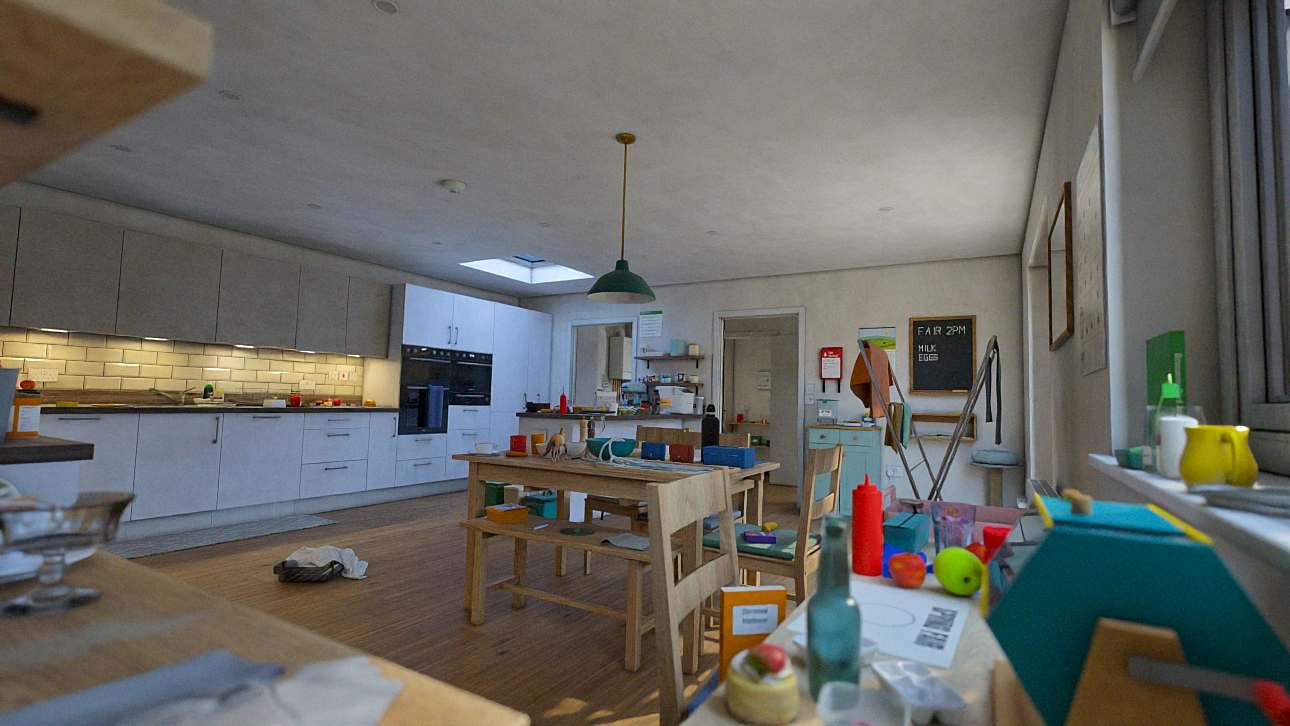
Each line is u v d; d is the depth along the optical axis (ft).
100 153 11.188
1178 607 1.486
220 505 14.277
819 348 19.262
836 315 19.057
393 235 16.426
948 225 14.200
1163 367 3.679
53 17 0.771
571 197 12.935
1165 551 1.506
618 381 33.093
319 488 16.377
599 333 29.732
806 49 7.321
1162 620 1.500
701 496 4.505
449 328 20.359
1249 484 2.211
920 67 7.643
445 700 1.412
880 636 2.687
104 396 13.895
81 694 1.305
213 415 14.169
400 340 18.791
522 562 9.604
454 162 11.166
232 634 1.760
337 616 8.950
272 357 17.177
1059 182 7.313
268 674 1.466
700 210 13.580
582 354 26.949
